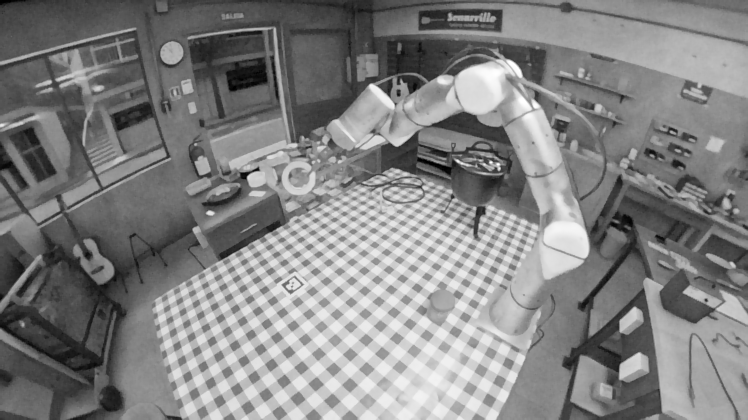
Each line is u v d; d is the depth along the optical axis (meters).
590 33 1.388
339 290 0.813
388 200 1.272
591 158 1.724
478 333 0.638
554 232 0.405
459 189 0.959
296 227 1.118
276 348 0.621
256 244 1.019
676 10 0.701
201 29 1.574
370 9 2.958
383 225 1.113
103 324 1.043
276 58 2.400
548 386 0.964
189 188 1.225
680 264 0.594
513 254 0.907
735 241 0.757
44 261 0.745
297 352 0.615
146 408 0.519
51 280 0.715
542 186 0.450
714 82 0.703
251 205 1.051
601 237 2.004
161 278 1.759
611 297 1.360
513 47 2.046
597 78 1.569
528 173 0.471
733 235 0.768
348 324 0.700
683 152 1.079
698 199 1.064
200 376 0.507
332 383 0.539
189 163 2.099
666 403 0.254
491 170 0.856
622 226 1.731
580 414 0.756
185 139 1.970
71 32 0.743
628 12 1.012
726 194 0.856
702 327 0.353
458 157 0.970
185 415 0.397
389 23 2.950
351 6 2.665
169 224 2.114
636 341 0.513
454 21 2.348
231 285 0.818
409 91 3.337
